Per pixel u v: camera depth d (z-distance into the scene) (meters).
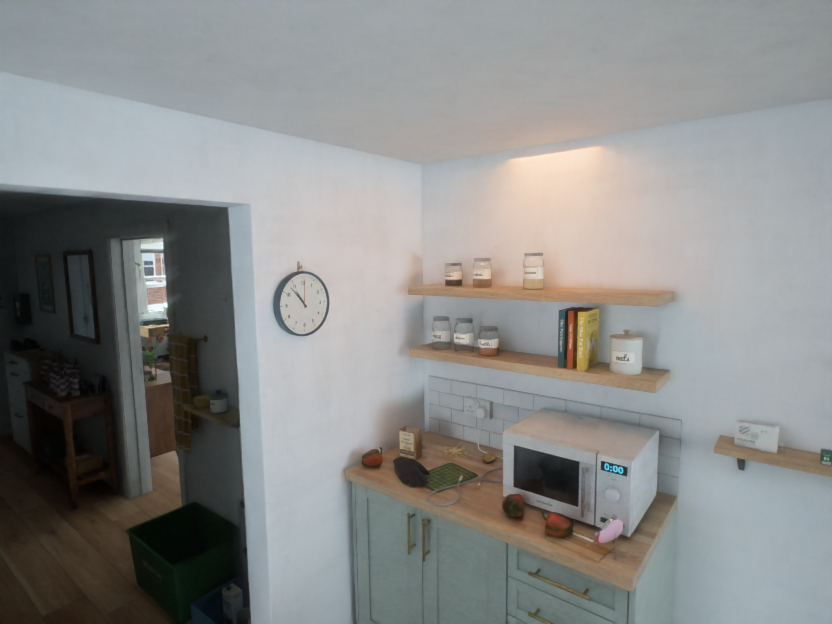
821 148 1.520
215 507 2.950
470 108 1.548
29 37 1.013
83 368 4.185
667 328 1.843
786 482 1.658
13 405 4.689
